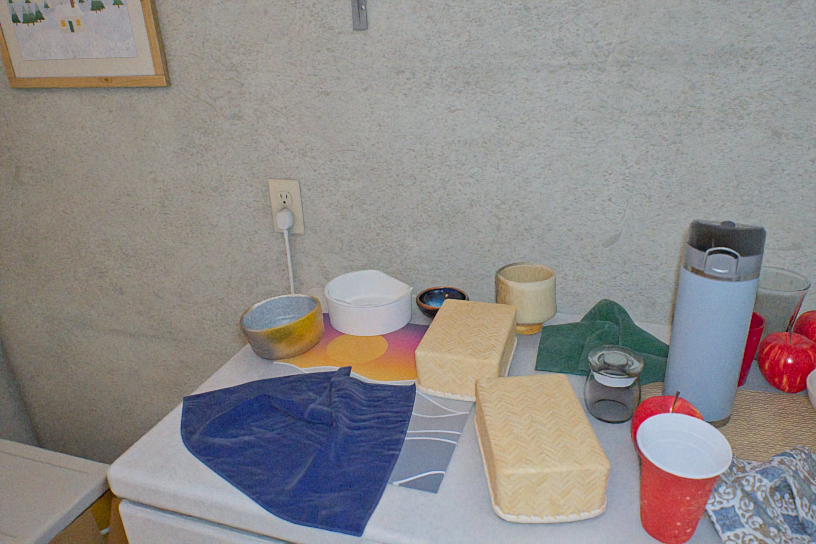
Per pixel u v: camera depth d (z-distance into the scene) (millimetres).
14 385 1766
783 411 758
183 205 1320
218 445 743
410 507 642
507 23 968
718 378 692
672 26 896
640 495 595
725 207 968
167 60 1195
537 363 883
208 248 1344
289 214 1220
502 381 739
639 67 931
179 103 1224
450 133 1067
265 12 1091
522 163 1047
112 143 1318
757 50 874
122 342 1555
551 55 965
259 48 1122
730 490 579
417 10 1005
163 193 1325
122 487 718
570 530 604
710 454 569
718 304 658
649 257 1038
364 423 771
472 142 1061
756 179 938
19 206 1486
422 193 1128
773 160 921
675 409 670
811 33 845
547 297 934
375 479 677
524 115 1015
